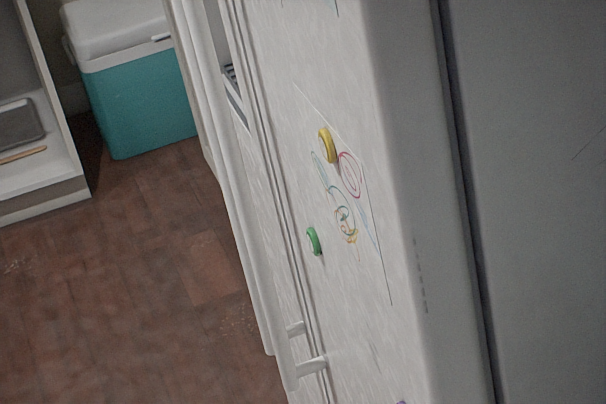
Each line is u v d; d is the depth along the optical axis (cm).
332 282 155.0
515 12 107.6
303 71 130.9
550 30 109.5
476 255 121.3
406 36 105.5
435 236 116.1
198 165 372.6
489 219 117.1
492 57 109.0
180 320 317.4
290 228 171.1
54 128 378.6
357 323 148.6
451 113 112.8
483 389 127.1
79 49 362.6
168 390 297.7
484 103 110.9
